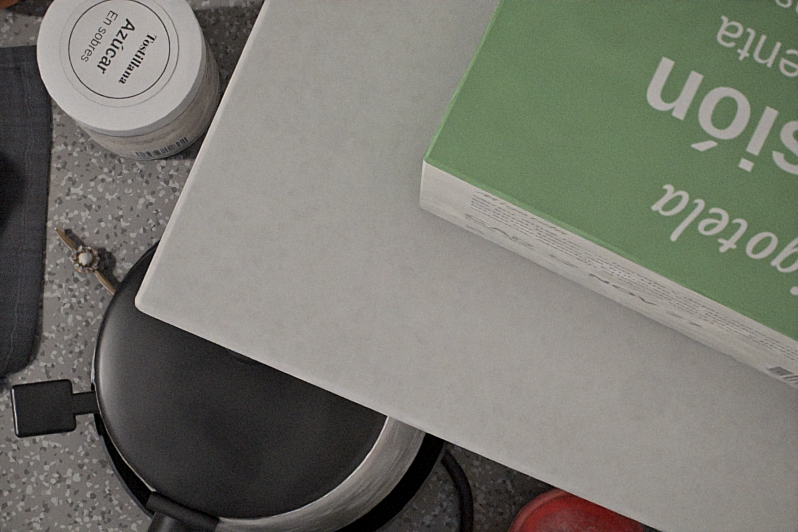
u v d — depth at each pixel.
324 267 0.436
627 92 0.364
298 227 0.437
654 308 0.415
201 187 0.437
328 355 0.435
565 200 0.362
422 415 0.434
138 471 0.753
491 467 0.971
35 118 0.982
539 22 0.365
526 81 0.364
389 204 0.437
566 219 0.362
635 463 0.433
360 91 0.439
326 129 0.439
